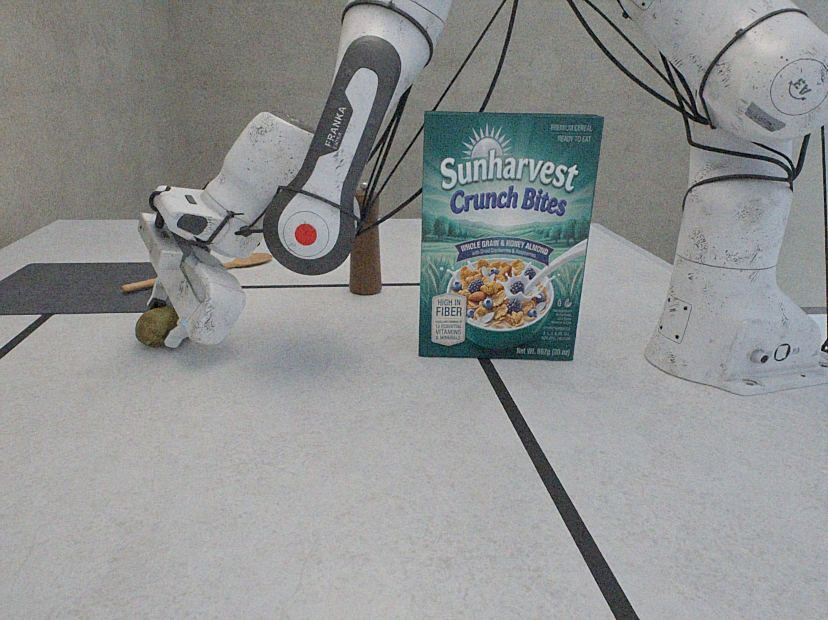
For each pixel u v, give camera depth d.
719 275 0.712
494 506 0.523
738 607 0.428
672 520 0.511
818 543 0.490
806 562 0.470
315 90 3.086
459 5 3.019
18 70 1.513
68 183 1.769
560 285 0.758
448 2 0.681
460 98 3.179
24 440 0.602
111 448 0.592
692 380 0.748
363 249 0.991
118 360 0.771
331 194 0.652
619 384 0.739
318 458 0.583
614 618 0.417
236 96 3.055
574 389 0.724
